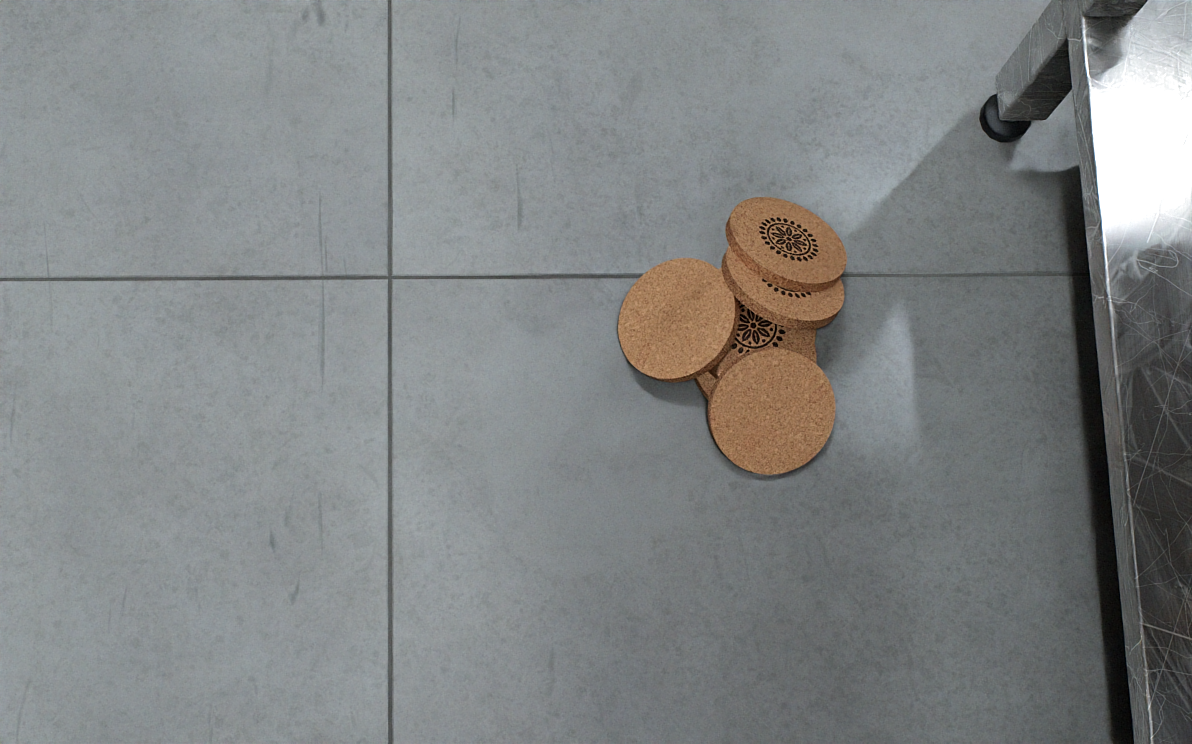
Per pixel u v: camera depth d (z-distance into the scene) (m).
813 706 1.363
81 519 1.359
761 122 1.471
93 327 1.394
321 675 1.344
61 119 1.431
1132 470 1.174
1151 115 1.234
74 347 1.389
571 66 1.471
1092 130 1.229
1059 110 1.492
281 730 1.332
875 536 1.397
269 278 1.414
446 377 1.403
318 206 1.429
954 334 1.440
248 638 1.346
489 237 1.432
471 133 1.452
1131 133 1.230
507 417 1.399
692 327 1.382
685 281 1.397
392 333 1.409
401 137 1.447
